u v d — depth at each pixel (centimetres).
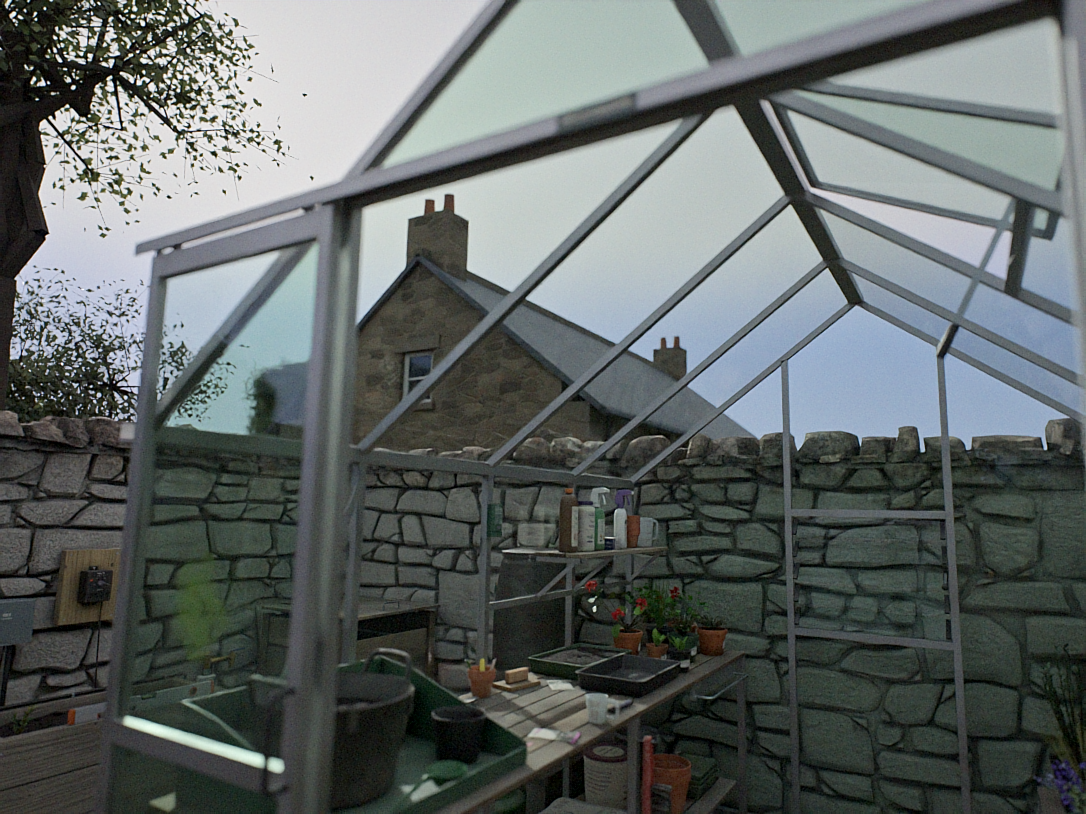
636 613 286.4
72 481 324.2
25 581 305.1
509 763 163.0
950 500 285.7
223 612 122.8
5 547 299.6
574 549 275.7
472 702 222.9
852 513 303.6
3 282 399.3
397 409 194.7
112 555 331.0
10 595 299.5
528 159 107.5
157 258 146.8
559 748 180.5
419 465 220.8
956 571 281.4
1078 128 67.3
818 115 145.9
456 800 146.2
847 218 200.9
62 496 323.7
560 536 275.1
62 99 422.6
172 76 391.6
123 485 349.2
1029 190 124.9
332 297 119.9
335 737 138.6
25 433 314.8
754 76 88.0
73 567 316.4
